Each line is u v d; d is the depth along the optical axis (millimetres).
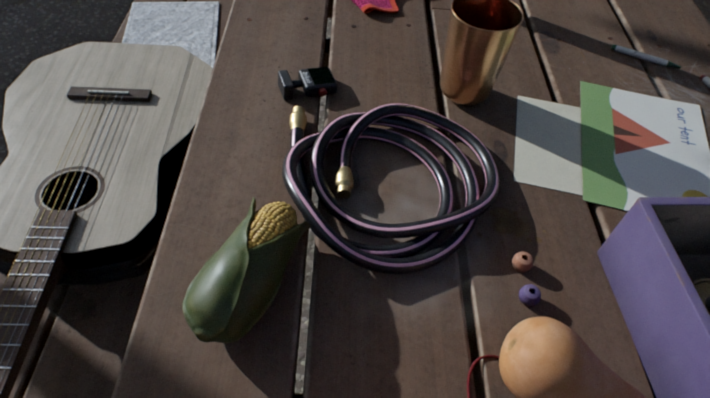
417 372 425
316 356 428
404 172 564
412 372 424
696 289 430
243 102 620
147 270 806
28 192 779
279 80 627
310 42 705
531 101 652
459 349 439
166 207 862
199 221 507
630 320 456
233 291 397
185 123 892
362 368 424
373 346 436
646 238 435
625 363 440
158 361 418
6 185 785
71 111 894
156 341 428
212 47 1174
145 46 1021
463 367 430
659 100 668
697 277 493
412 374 423
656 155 603
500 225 526
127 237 739
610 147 606
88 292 780
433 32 752
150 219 761
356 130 565
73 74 955
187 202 521
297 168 538
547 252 508
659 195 563
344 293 466
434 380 421
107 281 789
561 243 516
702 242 492
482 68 581
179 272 470
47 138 850
